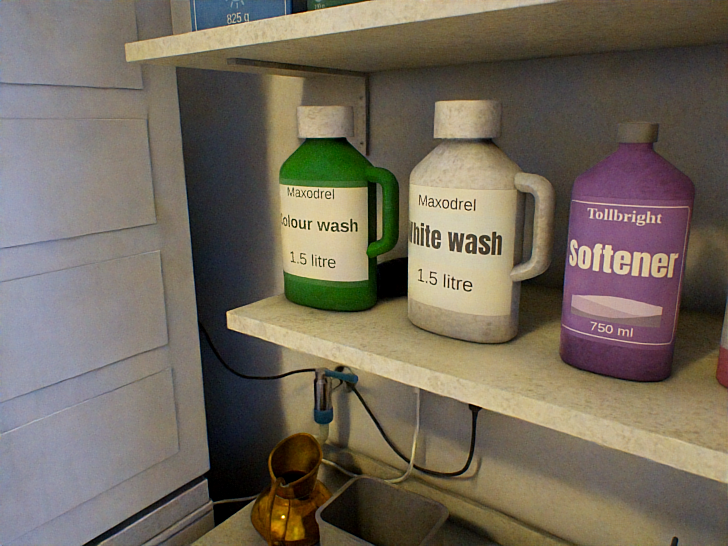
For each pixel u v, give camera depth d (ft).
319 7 1.906
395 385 3.184
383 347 1.849
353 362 1.862
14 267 2.239
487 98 2.519
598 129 2.263
